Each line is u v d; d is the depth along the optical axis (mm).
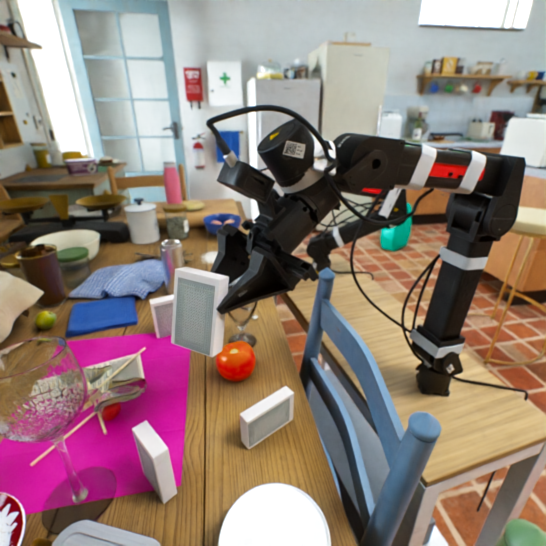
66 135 3287
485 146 3649
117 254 1201
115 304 888
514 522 265
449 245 577
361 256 3151
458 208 549
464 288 572
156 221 1304
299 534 376
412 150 423
